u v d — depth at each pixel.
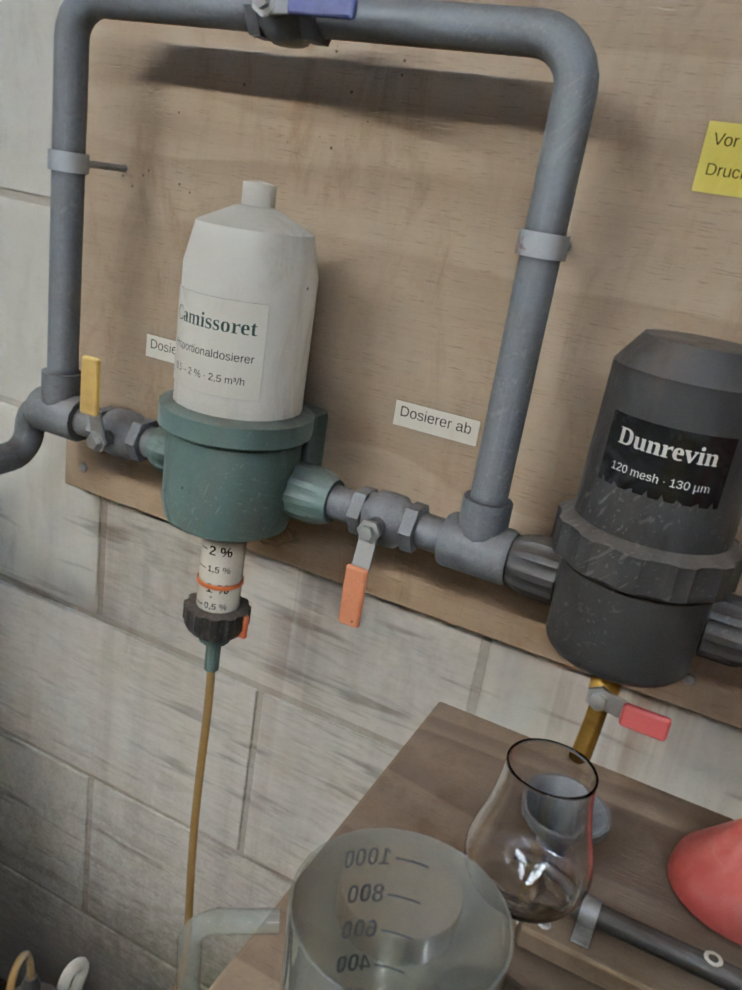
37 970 1.358
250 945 0.554
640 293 0.687
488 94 0.701
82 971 1.126
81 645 1.120
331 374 0.830
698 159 0.645
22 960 0.950
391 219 0.764
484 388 0.765
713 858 0.642
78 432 0.874
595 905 0.579
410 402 0.800
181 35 0.811
